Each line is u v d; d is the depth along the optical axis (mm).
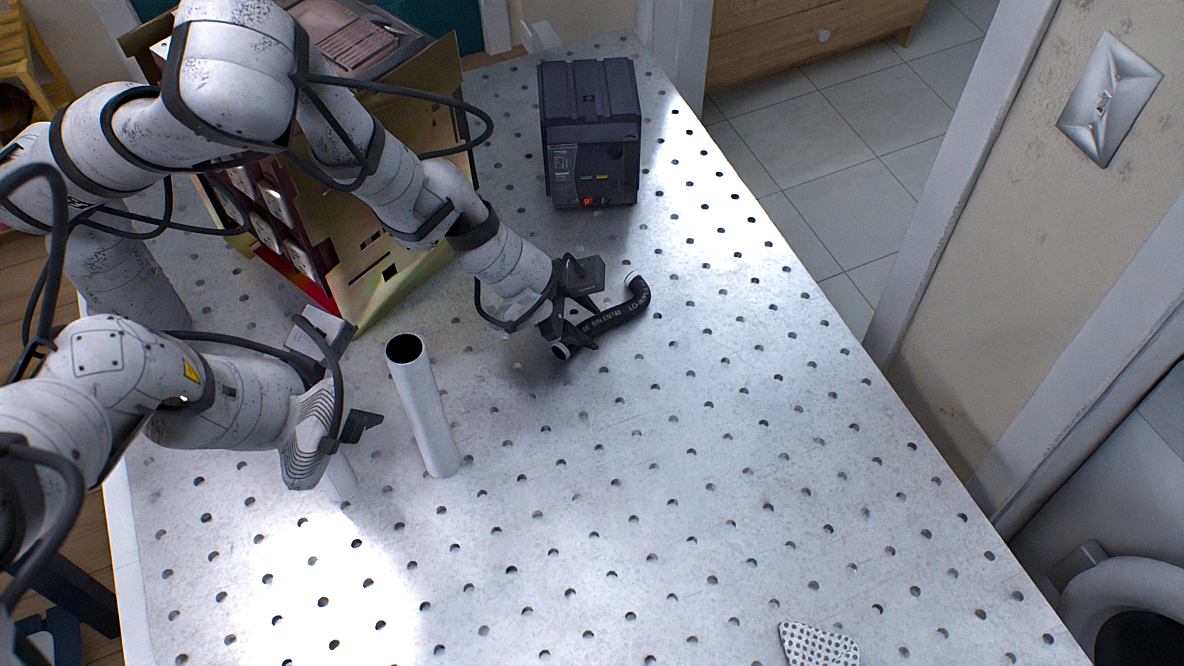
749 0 2313
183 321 1188
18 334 2121
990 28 951
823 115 2576
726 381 1168
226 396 638
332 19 1012
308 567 1022
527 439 1117
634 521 1069
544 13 2456
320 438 694
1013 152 1005
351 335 769
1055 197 971
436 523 1053
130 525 1052
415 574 1018
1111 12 830
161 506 1063
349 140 778
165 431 626
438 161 974
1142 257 872
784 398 1154
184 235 1304
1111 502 1188
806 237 2312
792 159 2474
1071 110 904
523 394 1155
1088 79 872
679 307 1236
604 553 1034
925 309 1268
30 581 345
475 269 1039
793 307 1237
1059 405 1056
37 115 2128
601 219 1328
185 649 969
